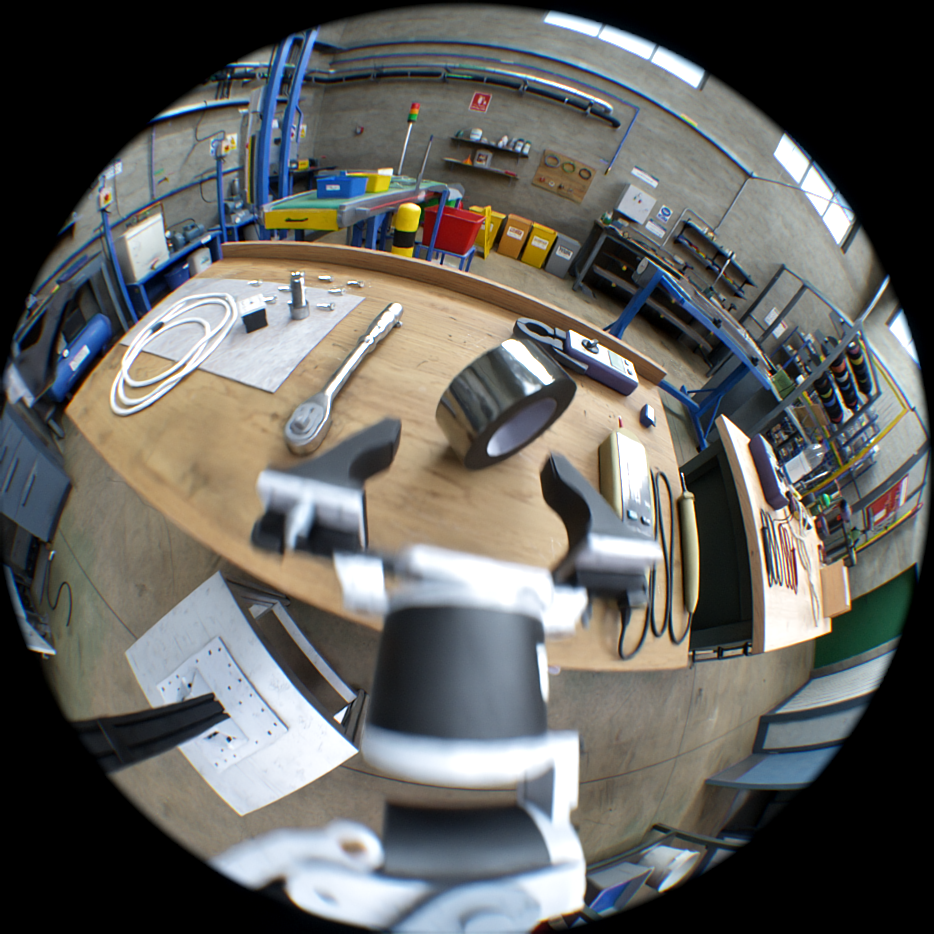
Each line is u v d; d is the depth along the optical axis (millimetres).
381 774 583
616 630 247
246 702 313
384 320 339
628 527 129
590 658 227
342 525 102
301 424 238
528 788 54
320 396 268
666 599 278
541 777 52
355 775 556
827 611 315
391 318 349
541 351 222
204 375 266
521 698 58
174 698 242
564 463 160
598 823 499
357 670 772
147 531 707
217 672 320
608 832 452
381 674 66
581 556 108
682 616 271
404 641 69
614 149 1484
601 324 2467
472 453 239
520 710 55
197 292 338
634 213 2011
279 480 93
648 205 1846
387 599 89
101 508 616
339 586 212
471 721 50
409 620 74
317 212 740
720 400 1723
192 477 211
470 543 259
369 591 92
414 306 421
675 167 1326
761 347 2557
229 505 213
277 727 309
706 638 383
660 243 2305
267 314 339
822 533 497
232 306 324
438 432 309
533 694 61
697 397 2183
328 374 312
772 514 397
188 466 213
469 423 216
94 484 631
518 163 2026
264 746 281
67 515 462
